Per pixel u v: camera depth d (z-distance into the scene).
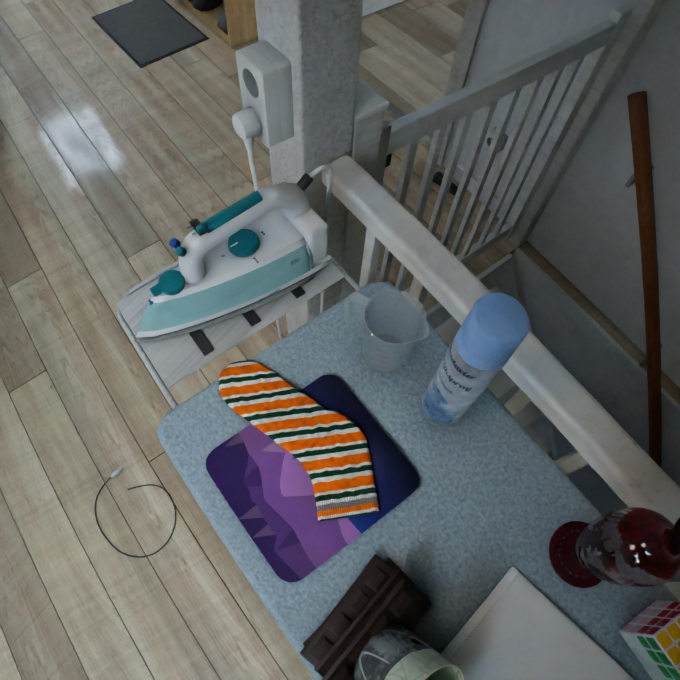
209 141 2.073
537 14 1.317
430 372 0.644
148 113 2.153
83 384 1.576
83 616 1.276
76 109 2.164
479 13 1.452
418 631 0.510
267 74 0.587
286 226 0.662
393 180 1.993
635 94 1.107
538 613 0.513
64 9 2.530
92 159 2.021
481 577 0.535
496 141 1.161
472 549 0.548
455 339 0.477
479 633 0.505
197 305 0.633
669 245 1.378
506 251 1.852
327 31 0.568
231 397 0.616
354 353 0.653
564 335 1.889
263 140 0.689
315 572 0.535
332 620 0.503
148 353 0.658
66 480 1.439
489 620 0.511
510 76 0.962
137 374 1.597
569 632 0.505
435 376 0.556
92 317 1.685
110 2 2.565
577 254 1.700
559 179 1.559
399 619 0.484
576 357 1.897
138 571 1.335
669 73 1.131
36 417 1.522
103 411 1.538
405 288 1.765
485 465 0.592
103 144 2.062
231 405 0.612
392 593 0.477
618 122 1.304
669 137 1.212
